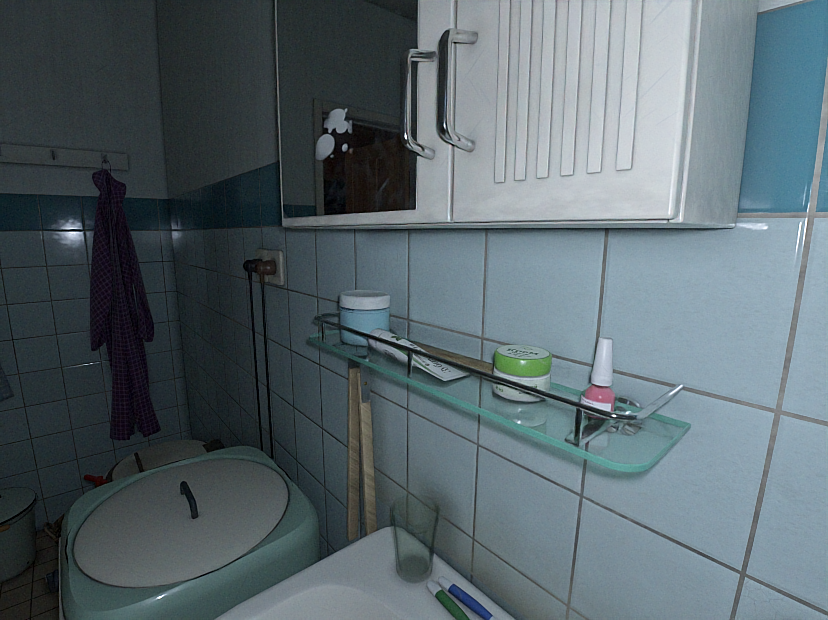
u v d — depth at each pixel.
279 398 1.101
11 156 1.542
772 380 0.307
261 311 1.131
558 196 0.268
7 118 1.528
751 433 0.320
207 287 1.551
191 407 2.068
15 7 1.487
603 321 0.406
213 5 1.187
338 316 0.807
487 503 0.555
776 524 0.312
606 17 0.229
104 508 0.825
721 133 0.256
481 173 0.314
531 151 0.279
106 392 1.884
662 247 0.357
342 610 0.587
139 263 1.903
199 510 0.820
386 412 0.717
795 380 0.296
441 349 0.554
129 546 0.720
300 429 1.016
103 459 1.910
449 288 0.566
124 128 1.786
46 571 1.551
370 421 0.733
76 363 1.793
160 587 0.637
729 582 0.341
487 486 0.552
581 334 0.426
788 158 0.285
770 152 0.292
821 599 0.292
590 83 0.243
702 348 0.342
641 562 0.400
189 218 1.658
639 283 0.376
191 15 1.372
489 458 0.543
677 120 0.211
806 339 0.288
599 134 0.241
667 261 0.356
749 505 0.325
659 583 0.388
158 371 2.020
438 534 0.644
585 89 0.246
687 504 0.363
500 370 0.397
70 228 1.714
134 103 1.796
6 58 1.496
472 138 0.317
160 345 2.010
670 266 0.354
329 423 0.890
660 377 0.370
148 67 1.808
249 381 1.283
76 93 1.656
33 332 1.678
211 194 1.383
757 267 0.307
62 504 1.821
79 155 1.684
